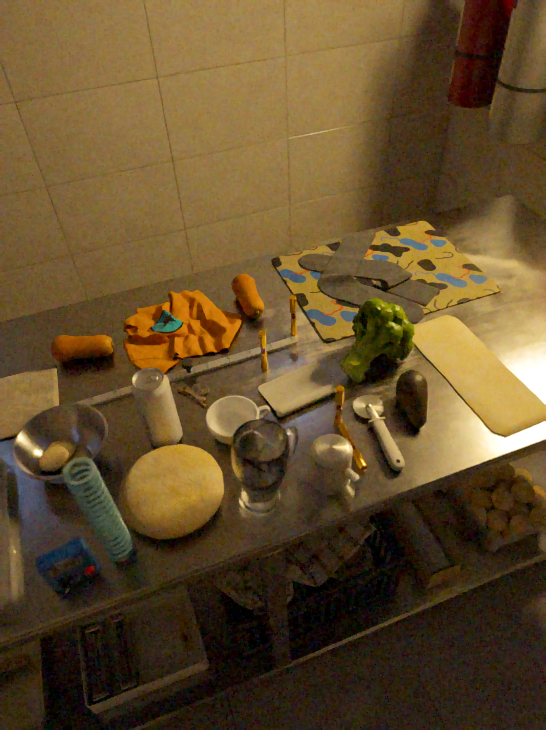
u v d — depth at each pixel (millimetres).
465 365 1138
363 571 1396
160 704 1327
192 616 1471
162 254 2197
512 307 1267
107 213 2000
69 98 1704
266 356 1133
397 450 974
